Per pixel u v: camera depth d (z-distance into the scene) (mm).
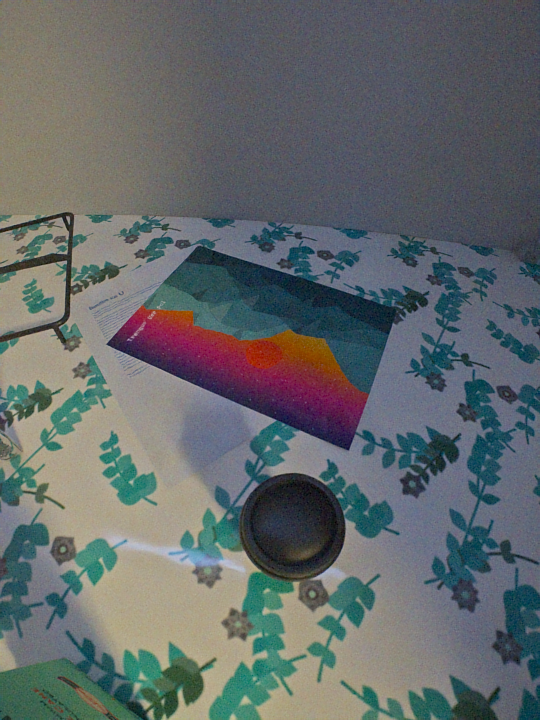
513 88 376
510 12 324
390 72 388
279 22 364
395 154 467
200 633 253
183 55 402
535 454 337
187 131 480
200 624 257
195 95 440
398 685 229
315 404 376
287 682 233
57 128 488
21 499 313
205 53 398
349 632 252
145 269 504
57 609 259
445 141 440
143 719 218
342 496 319
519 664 233
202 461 338
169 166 525
